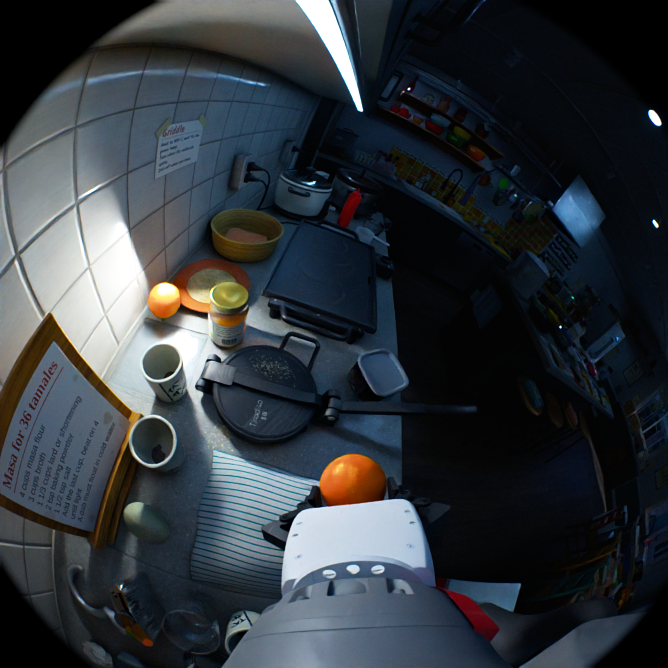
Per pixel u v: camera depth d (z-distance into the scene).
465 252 2.750
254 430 0.389
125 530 0.224
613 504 2.467
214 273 0.573
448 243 2.699
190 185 0.416
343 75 0.232
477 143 2.045
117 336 0.366
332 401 0.457
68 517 0.135
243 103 0.380
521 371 1.724
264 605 0.248
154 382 0.303
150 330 0.433
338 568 0.093
